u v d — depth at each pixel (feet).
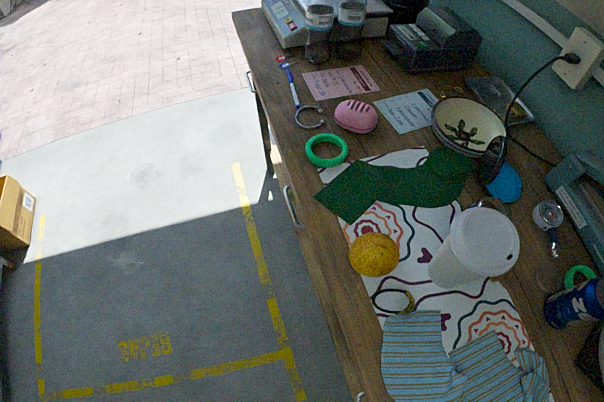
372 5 2.320
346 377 3.268
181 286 4.398
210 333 4.075
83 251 4.647
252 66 2.366
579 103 1.670
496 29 2.137
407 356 1.332
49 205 5.092
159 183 5.288
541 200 1.751
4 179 4.433
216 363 3.877
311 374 3.817
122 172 5.425
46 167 5.550
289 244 4.726
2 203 4.122
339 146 1.925
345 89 2.210
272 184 5.250
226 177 5.329
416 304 1.459
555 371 1.248
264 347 3.993
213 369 3.834
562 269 1.520
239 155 5.561
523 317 1.403
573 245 1.591
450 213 1.703
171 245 4.716
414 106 2.131
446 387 1.234
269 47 2.503
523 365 1.253
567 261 1.543
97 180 5.348
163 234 4.808
